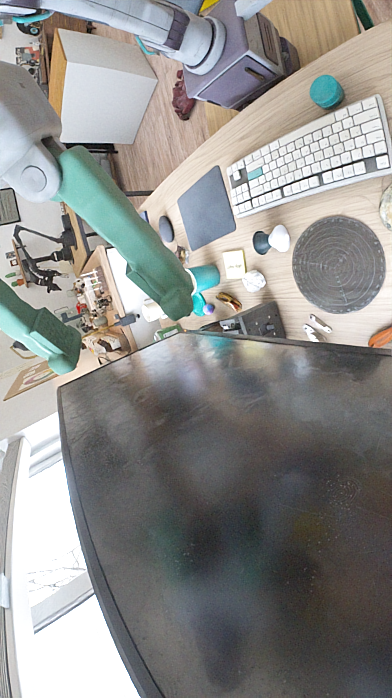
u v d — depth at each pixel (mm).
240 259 582
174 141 1514
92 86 1126
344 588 61
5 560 234
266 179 413
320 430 153
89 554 88
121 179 2357
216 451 157
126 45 1175
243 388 235
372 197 320
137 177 2089
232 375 269
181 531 101
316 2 258
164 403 240
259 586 70
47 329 116
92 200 70
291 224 450
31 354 2111
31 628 157
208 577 77
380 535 76
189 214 659
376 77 220
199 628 56
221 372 284
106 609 62
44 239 2088
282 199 420
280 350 306
